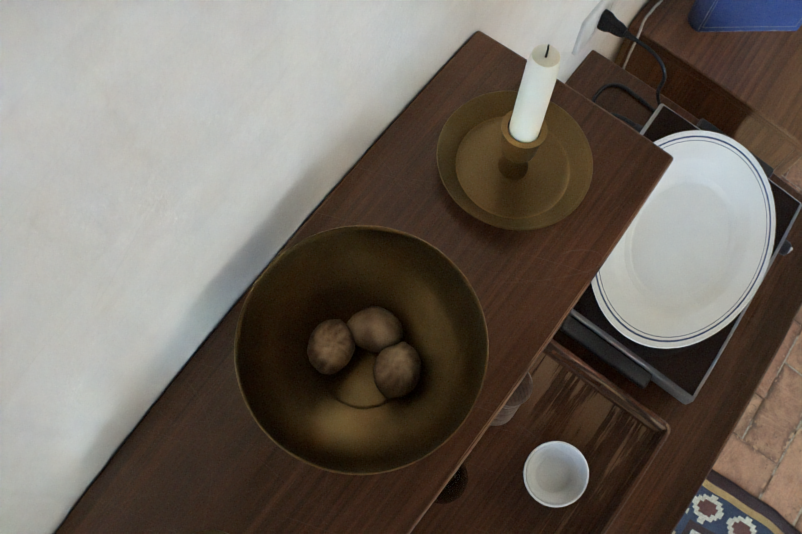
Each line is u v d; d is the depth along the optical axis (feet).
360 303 1.626
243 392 1.395
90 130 0.855
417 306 1.608
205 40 0.946
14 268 0.880
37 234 0.884
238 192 1.332
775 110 3.990
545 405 3.033
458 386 1.522
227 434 1.563
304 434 1.489
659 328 2.936
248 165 1.299
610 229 1.729
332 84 1.382
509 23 2.109
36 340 1.024
